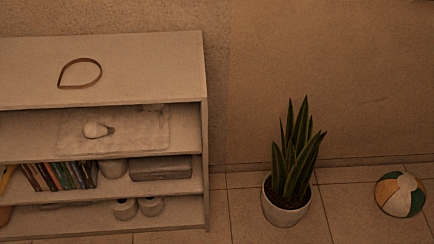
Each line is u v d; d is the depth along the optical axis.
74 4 1.350
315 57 1.581
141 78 1.291
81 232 1.882
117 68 1.319
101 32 1.439
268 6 1.394
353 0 1.397
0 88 1.271
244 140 1.960
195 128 1.522
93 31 1.434
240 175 2.149
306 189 1.890
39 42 1.396
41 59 1.346
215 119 1.829
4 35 1.429
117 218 1.903
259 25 1.451
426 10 1.446
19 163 1.460
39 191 1.689
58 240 1.953
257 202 2.055
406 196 1.853
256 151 2.035
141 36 1.411
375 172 2.151
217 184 2.119
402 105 1.828
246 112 1.804
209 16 1.410
